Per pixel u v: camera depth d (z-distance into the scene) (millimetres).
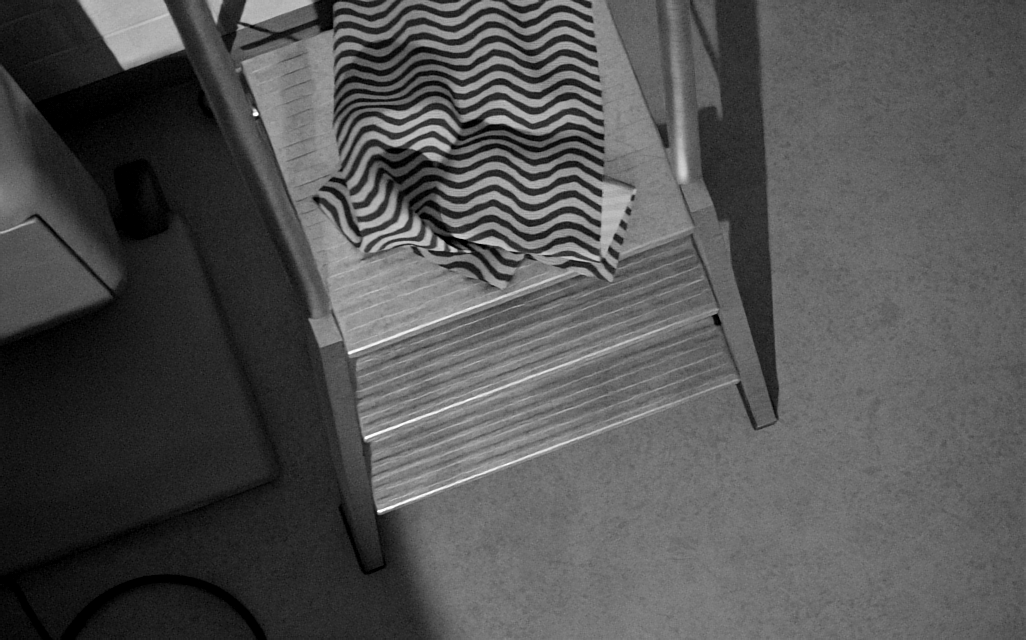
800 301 2421
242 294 2429
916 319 2417
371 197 1903
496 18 1965
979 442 2398
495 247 1922
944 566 2380
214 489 2352
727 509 2391
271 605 2381
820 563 2382
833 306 2420
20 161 1787
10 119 1794
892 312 2419
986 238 2429
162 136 2454
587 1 1972
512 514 2392
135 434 2330
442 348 2094
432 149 1946
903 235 2430
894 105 2451
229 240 2437
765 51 2461
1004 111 2449
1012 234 2429
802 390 2408
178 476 2340
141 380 2335
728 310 2121
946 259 2426
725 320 2137
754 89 2455
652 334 2097
